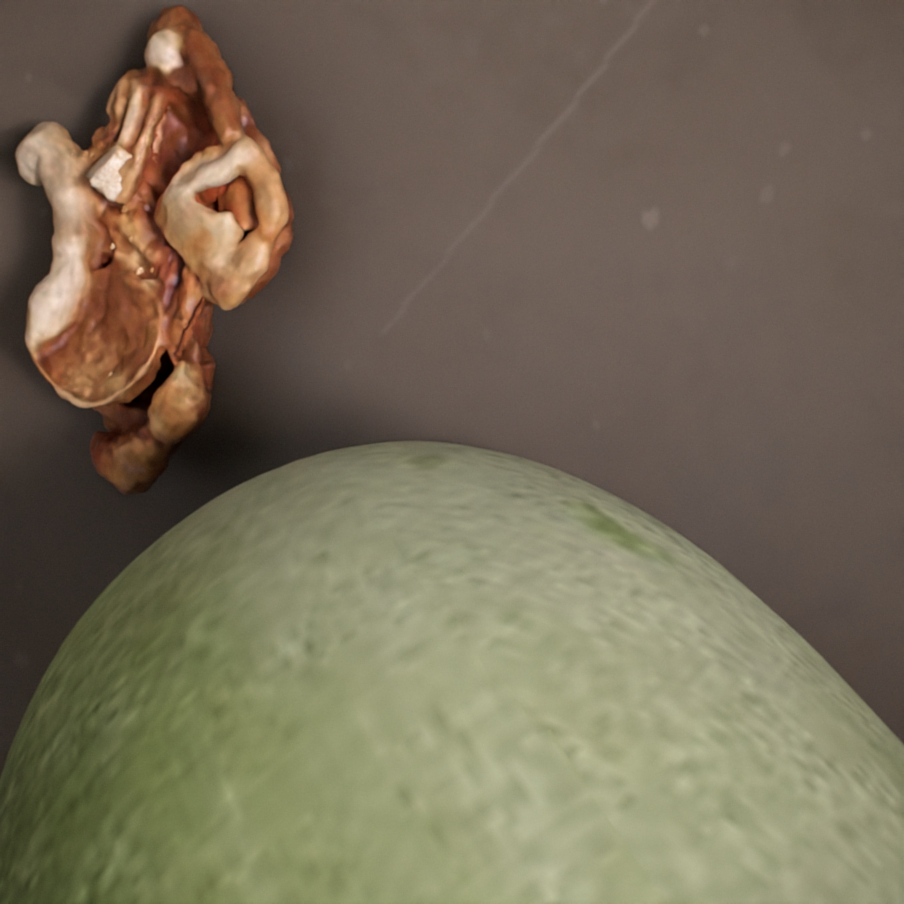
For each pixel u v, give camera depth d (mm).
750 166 147
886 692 146
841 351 146
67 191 158
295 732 96
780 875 91
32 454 170
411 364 157
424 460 118
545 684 97
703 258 149
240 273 151
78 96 167
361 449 121
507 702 96
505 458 122
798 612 148
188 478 165
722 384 149
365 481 114
